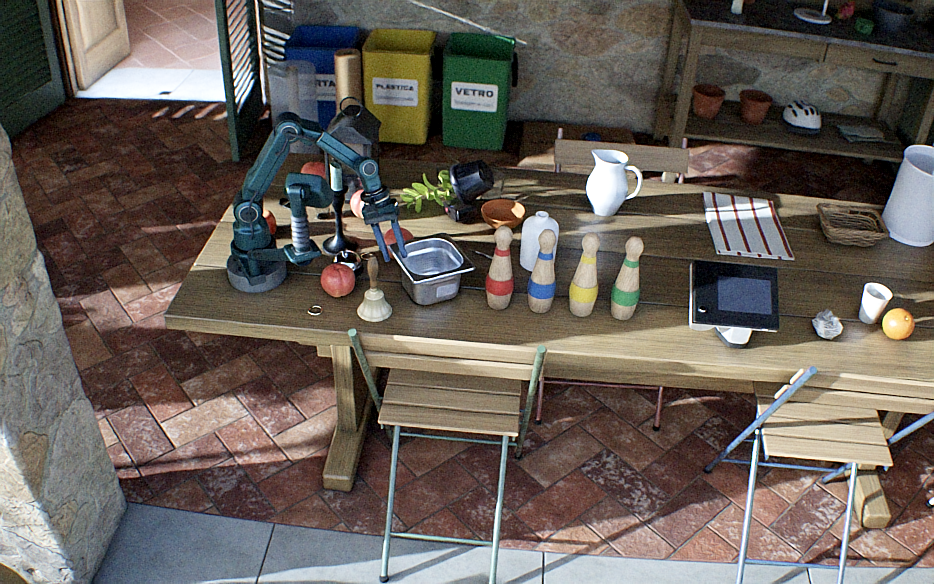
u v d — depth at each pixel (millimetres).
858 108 4308
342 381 2422
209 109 4559
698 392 2876
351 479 2422
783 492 2514
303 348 2964
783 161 4377
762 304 1851
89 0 4618
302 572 2208
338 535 2319
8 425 1682
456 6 4180
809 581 2240
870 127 4097
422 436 2474
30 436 1779
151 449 2529
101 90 4764
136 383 2765
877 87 4221
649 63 4284
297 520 2352
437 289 1944
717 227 2314
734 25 3518
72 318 3025
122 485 2401
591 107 4472
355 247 2147
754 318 1838
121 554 2201
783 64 4206
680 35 4097
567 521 2402
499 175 2342
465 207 2260
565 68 4341
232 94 3815
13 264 1659
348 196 2338
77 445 2011
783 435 2082
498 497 2218
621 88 4383
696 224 2336
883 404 1846
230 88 3777
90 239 3465
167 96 4698
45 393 1845
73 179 3880
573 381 2696
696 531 2384
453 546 2312
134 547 2225
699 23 3530
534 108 4502
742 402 2842
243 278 1954
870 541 2355
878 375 1841
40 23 4200
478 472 2541
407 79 4052
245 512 2361
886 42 3533
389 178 2459
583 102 4456
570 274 2106
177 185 3859
